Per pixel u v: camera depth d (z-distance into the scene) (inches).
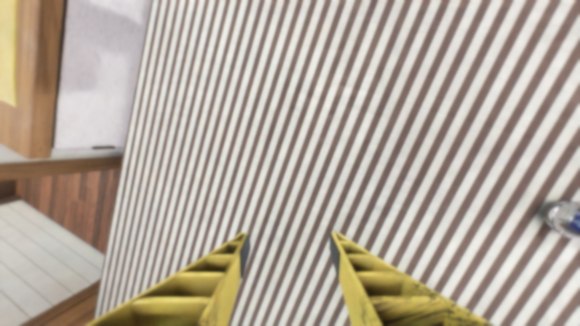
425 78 11.01
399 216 12.04
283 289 14.81
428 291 2.36
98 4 16.63
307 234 13.86
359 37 11.77
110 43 18.26
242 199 15.12
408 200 11.81
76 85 17.07
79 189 67.47
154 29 16.05
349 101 12.26
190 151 16.12
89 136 19.19
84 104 18.01
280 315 15.09
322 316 14.09
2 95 15.70
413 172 11.60
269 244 14.80
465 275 11.31
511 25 9.77
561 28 9.27
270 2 13.12
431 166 11.31
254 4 13.45
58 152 18.01
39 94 15.02
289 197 13.99
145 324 2.22
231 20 14.04
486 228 10.82
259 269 15.25
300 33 12.74
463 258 11.27
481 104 10.39
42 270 57.96
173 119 16.33
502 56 9.98
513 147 10.18
